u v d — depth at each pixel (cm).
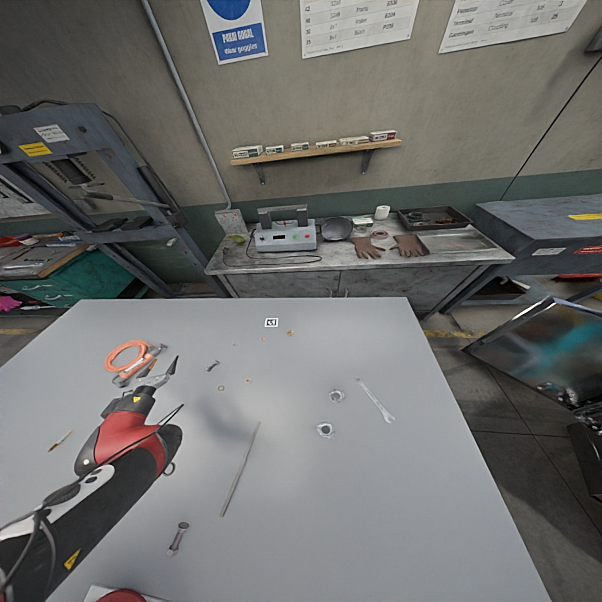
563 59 78.2
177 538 48.5
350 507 50.1
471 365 131.0
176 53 82.1
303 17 72.9
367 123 98.4
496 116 93.6
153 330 101.3
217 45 79.6
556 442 99.7
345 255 107.7
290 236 111.1
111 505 25.4
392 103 91.7
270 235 112.8
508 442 101.7
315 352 82.3
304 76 85.8
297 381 74.5
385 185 124.0
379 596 40.8
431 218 126.3
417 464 54.5
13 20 77.1
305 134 103.6
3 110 76.8
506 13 70.0
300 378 75.2
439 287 120.1
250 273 118.6
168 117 100.5
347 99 91.3
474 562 42.5
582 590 71.1
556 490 88.5
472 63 80.2
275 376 76.8
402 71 83.1
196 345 91.6
